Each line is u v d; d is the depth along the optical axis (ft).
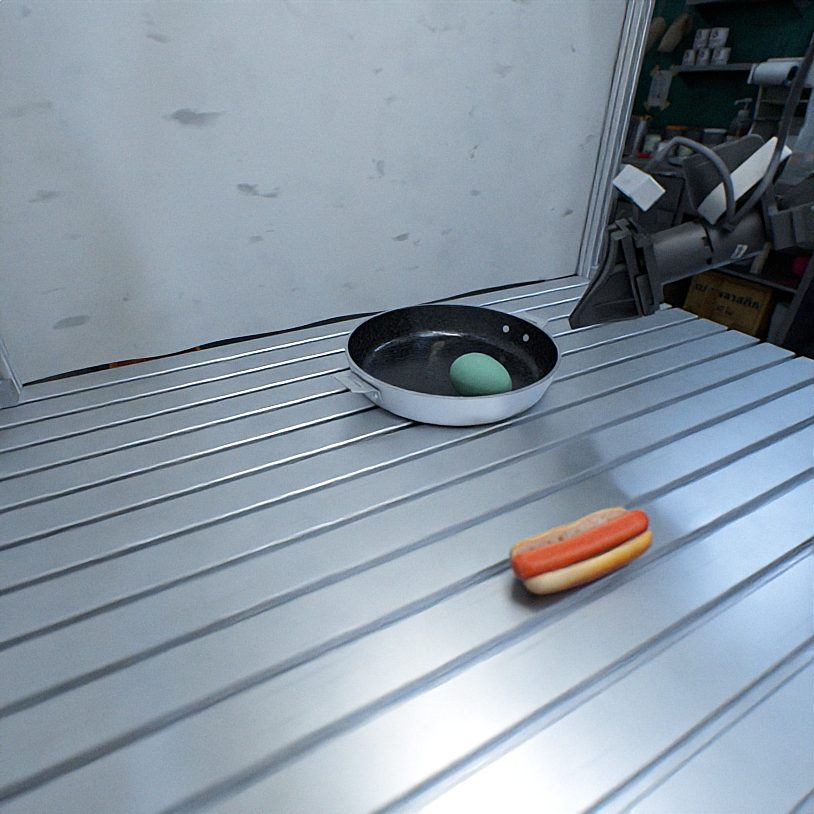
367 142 2.436
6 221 1.949
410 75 2.364
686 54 8.384
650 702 1.068
